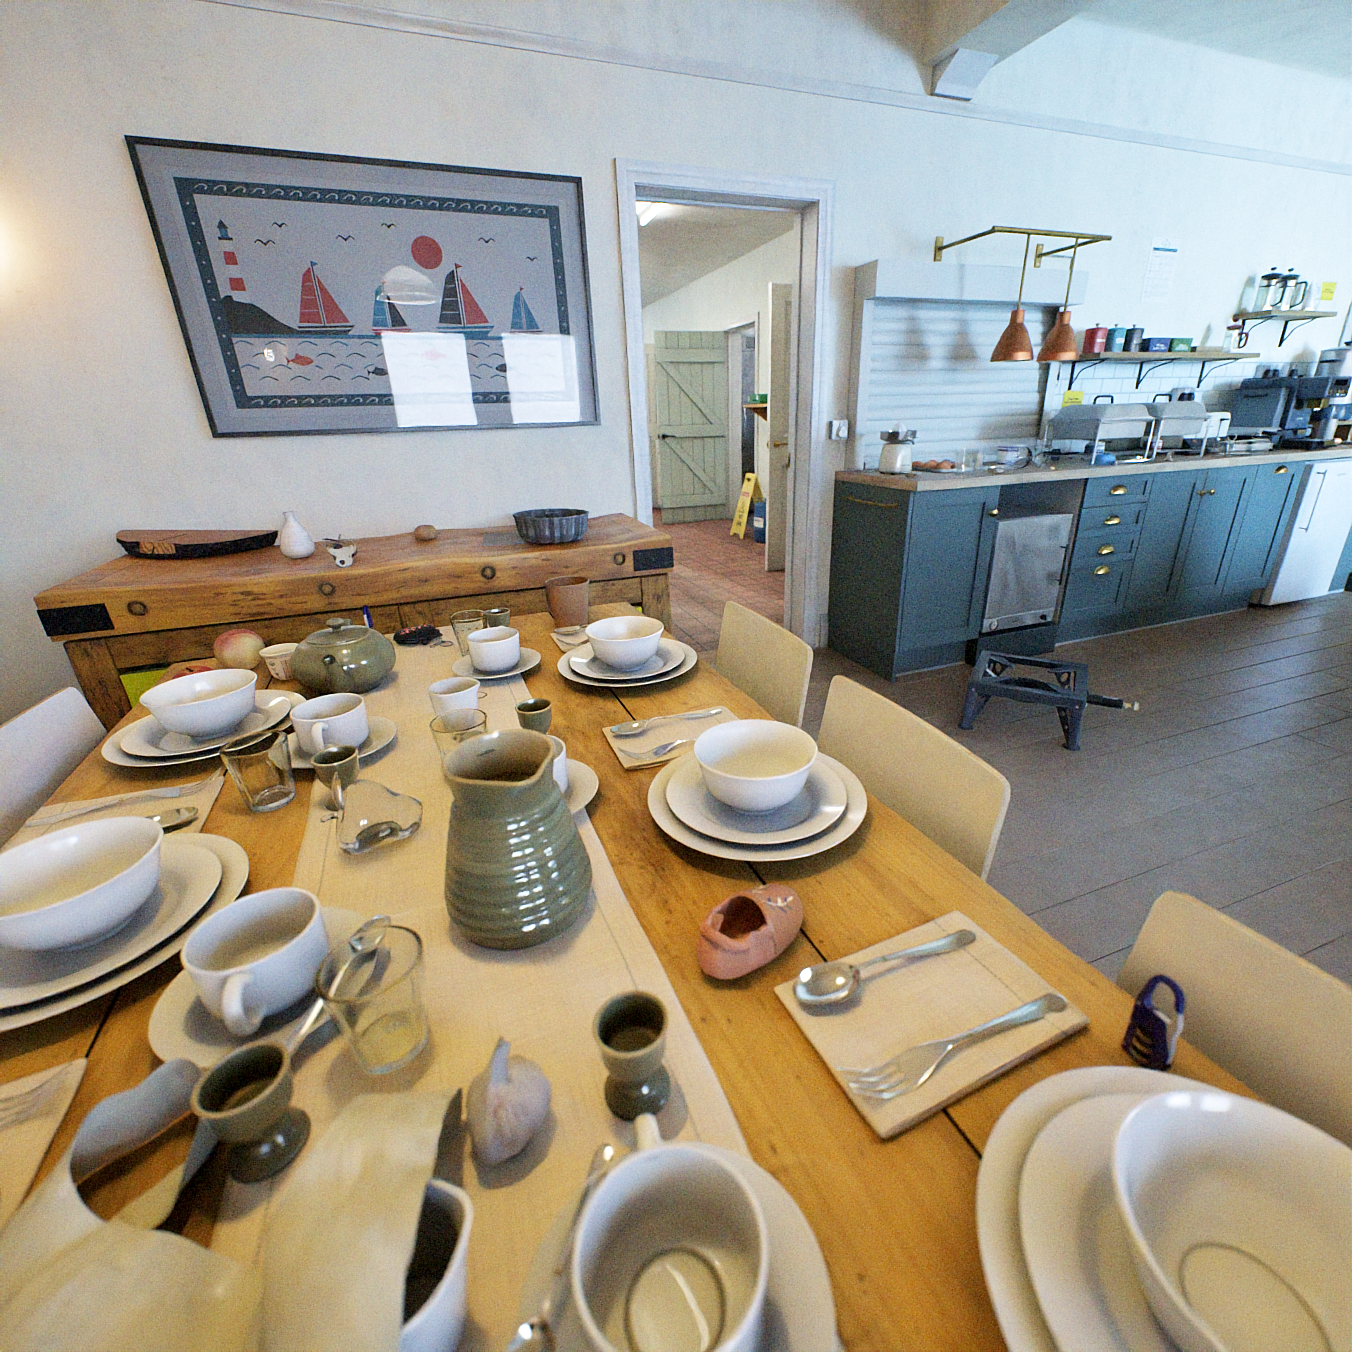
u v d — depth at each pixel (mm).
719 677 1152
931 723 2614
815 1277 336
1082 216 3163
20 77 1815
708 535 6728
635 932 590
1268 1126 344
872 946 562
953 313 3072
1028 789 2149
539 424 2576
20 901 586
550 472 2688
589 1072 466
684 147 2455
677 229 5322
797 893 633
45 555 2196
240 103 1989
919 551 2796
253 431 2255
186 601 1833
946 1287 347
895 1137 419
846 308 2898
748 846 678
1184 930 506
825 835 686
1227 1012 483
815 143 2615
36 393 2050
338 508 2458
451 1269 302
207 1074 401
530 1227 378
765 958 546
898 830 722
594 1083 458
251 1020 476
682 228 5297
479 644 1134
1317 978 436
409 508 2545
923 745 794
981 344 3178
